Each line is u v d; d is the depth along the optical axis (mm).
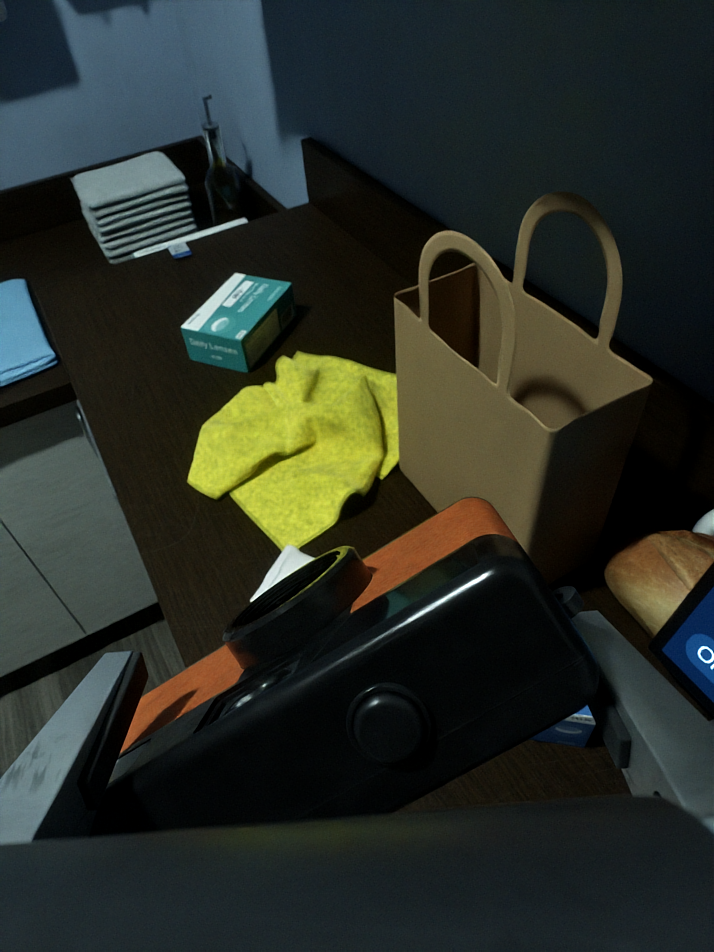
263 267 940
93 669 130
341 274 910
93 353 826
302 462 662
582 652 103
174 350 817
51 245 1411
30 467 1159
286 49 964
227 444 654
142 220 1296
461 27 622
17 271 1343
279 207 1226
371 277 899
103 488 1269
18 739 1461
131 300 907
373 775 108
